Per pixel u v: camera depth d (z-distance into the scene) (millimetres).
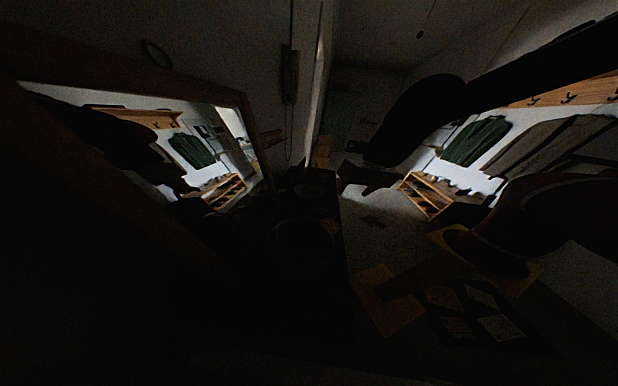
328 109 3973
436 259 567
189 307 259
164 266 236
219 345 520
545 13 1319
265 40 389
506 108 1444
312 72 1206
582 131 961
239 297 280
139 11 146
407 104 219
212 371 252
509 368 689
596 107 965
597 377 689
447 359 697
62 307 138
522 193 311
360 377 432
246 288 295
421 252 1279
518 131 1329
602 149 304
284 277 322
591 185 242
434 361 687
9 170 101
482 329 813
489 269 409
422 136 238
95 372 173
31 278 118
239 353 513
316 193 669
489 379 652
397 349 712
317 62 1790
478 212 1300
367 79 3818
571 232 238
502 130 1406
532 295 1021
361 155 4683
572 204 241
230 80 293
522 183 322
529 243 359
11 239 107
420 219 1736
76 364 156
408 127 226
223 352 477
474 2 1508
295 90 591
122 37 139
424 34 2108
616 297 785
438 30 1991
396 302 889
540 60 214
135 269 194
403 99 225
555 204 258
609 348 769
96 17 122
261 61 392
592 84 988
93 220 146
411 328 791
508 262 402
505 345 760
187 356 334
